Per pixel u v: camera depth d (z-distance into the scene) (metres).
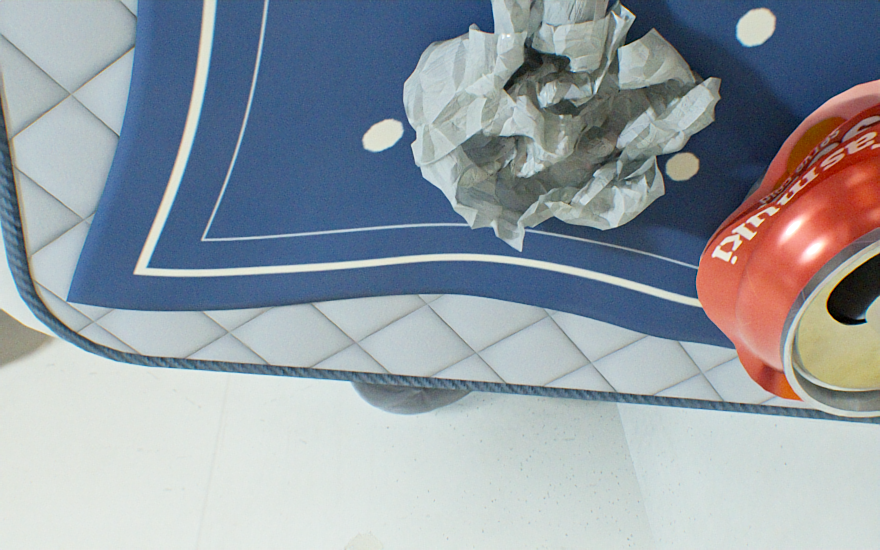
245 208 0.211
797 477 0.766
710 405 0.270
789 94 0.198
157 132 0.195
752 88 0.196
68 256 0.218
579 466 1.088
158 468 0.968
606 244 0.223
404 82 0.191
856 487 0.690
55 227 0.212
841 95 0.184
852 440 0.701
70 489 0.929
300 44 0.184
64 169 0.202
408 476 1.025
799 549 0.753
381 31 0.183
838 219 0.180
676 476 0.989
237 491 0.965
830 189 0.182
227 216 0.212
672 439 1.009
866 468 0.681
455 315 0.240
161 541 0.904
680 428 0.993
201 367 0.246
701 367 0.259
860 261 0.180
